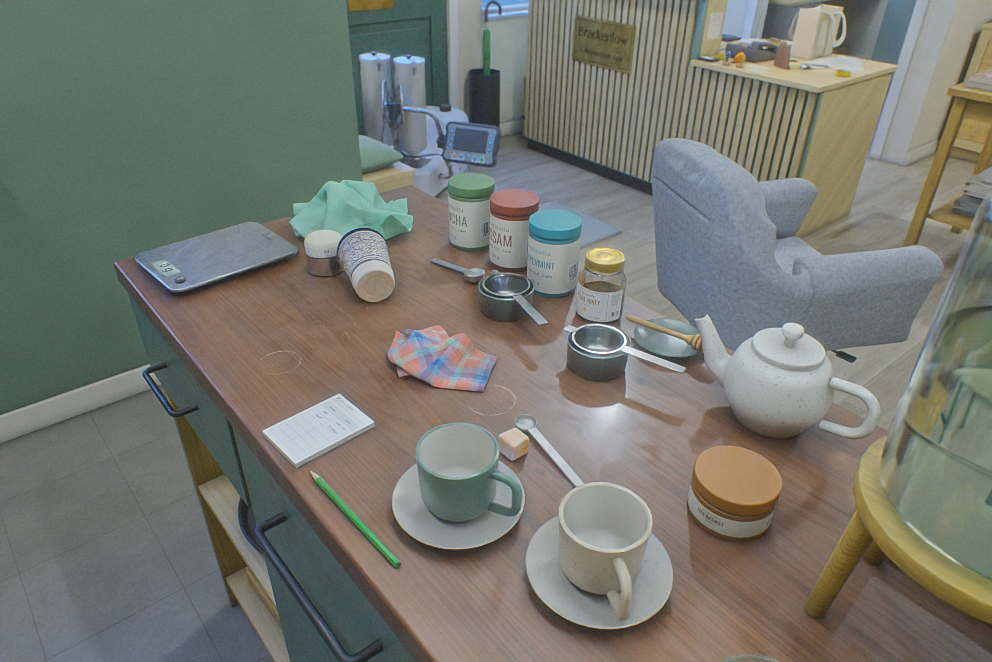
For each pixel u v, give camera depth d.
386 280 1.067
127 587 1.725
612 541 0.675
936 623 0.626
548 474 0.776
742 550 0.691
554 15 4.045
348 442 0.815
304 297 1.095
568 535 0.602
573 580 0.626
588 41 3.894
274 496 0.856
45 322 2.100
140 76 1.985
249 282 1.133
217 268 1.133
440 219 1.357
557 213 1.097
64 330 2.145
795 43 3.479
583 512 0.665
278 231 1.299
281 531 0.893
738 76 3.284
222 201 2.290
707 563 0.677
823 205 3.530
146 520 1.905
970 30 4.238
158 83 2.022
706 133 3.519
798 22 3.433
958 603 0.468
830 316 1.679
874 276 1.650
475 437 0.724
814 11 3.368
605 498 0.659
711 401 0.890
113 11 1.879
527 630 0.613
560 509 0.624
